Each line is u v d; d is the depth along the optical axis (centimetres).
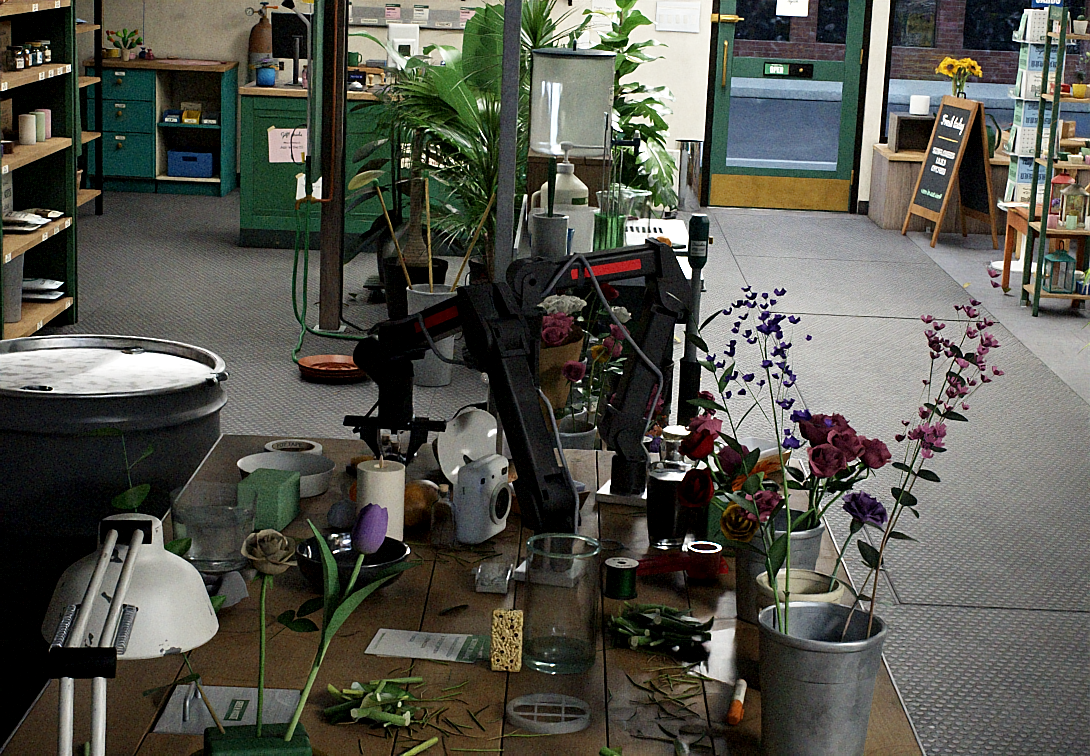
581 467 375.9
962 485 718.1
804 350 941.7
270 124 1152.4
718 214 1387.9
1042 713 507.0
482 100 865.4
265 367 858.9
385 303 1014.4
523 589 305.2
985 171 1276.6
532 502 306.8
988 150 1270.0
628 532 336.5
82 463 434.4
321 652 213.6
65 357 475.8
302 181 1159.1
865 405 835.4
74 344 487.6
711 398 595.1
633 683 269.0
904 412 826.0
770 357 925.1
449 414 790.9
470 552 322.0
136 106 1354.5
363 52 1402.0
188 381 445.5
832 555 328.9
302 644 278.0
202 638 183.5
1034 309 1056.2
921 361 928.5
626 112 1017.5
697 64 1401.3
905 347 959.1
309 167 905.1
